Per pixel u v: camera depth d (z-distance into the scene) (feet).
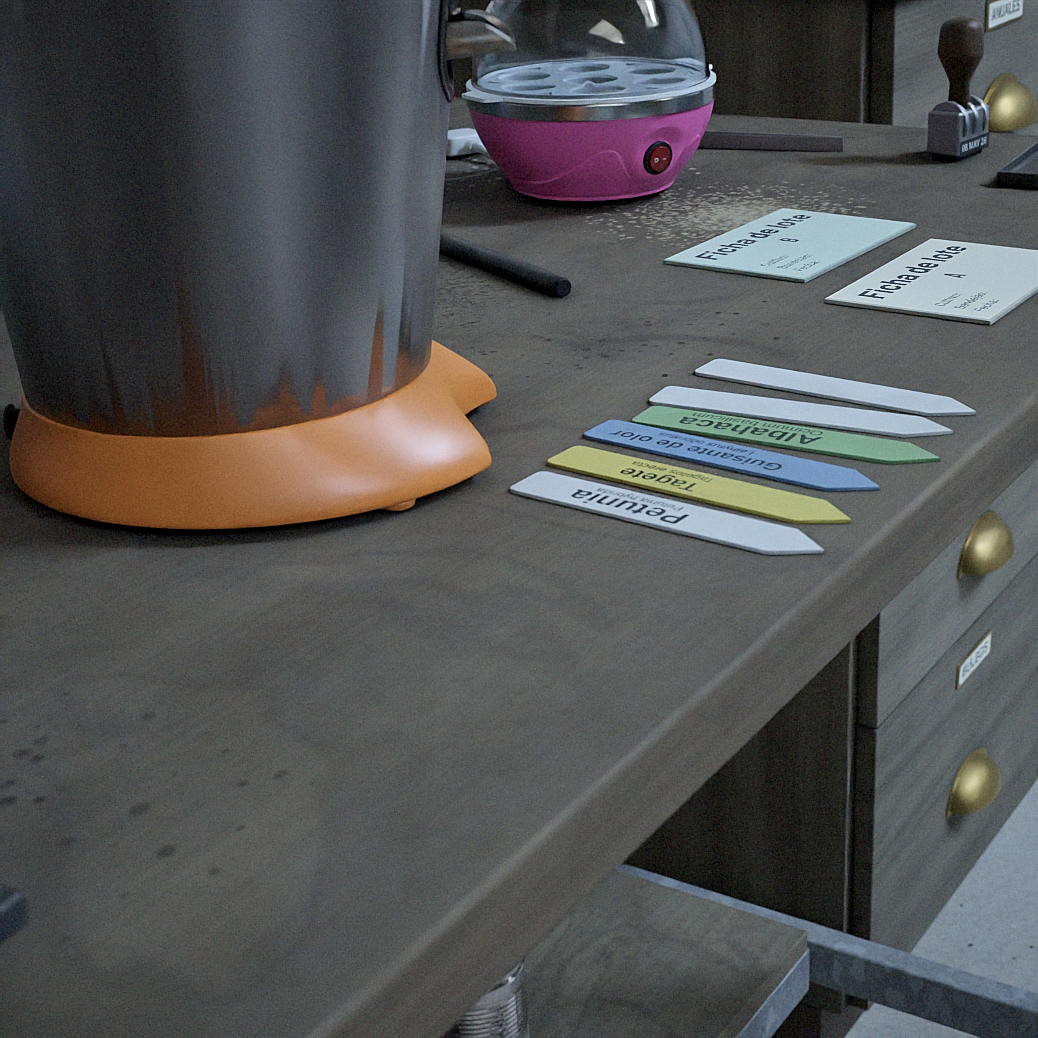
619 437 2.237
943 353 2.488
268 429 2.006
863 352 2.510
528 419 2.330
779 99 4.265
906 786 5.070
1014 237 3.033
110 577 1.941
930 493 2.047
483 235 3.230
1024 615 5.743
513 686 1.667
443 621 1.800
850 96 4.164
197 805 1.504
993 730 5.680
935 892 5.472
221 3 1.816
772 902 5.144
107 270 1.933
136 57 1.832
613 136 3.245
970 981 4.491
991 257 2.895
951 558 5.050
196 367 1.965
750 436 2.216
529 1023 4.331
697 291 2.830
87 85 1.852
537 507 2.058
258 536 2.023
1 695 1.703
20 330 2.053
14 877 1.418
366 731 1.604
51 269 1.963
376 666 1.718
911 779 5.096
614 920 4.696
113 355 1.974
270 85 1.861
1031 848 6.273
